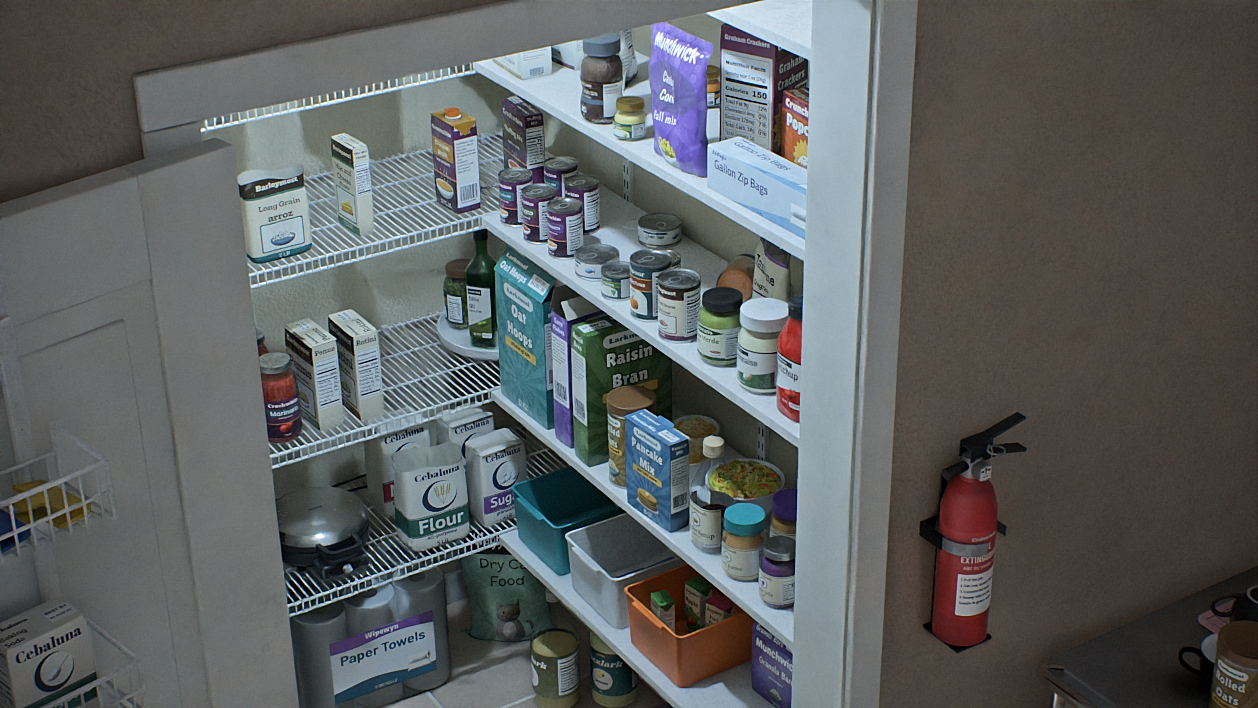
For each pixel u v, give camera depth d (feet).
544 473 15.414
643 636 12.587
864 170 8.610
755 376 10.565
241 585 7.313
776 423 10.356
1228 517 11.218
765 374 10.546
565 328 12.316
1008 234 9.278
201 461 6.984
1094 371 10.035
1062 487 10.269
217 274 6.763
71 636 6.461
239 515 7.193
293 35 6.866
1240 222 10.207
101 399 6.604
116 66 6.560
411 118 13.823
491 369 13.729
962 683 10.463
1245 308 10.524
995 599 10.333
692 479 12.253
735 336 10.834
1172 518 10.921
